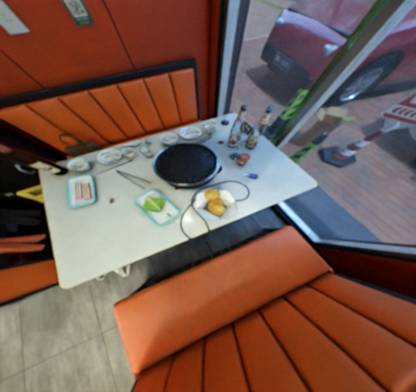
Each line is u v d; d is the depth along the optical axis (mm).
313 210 1390
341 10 1415
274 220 1350
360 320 477
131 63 823
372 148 1722
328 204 1416
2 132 825
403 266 648
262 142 814
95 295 1107
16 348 980
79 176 703
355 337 433
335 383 357
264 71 2498
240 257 815
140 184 702
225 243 1265
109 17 641
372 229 1307
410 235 1281
